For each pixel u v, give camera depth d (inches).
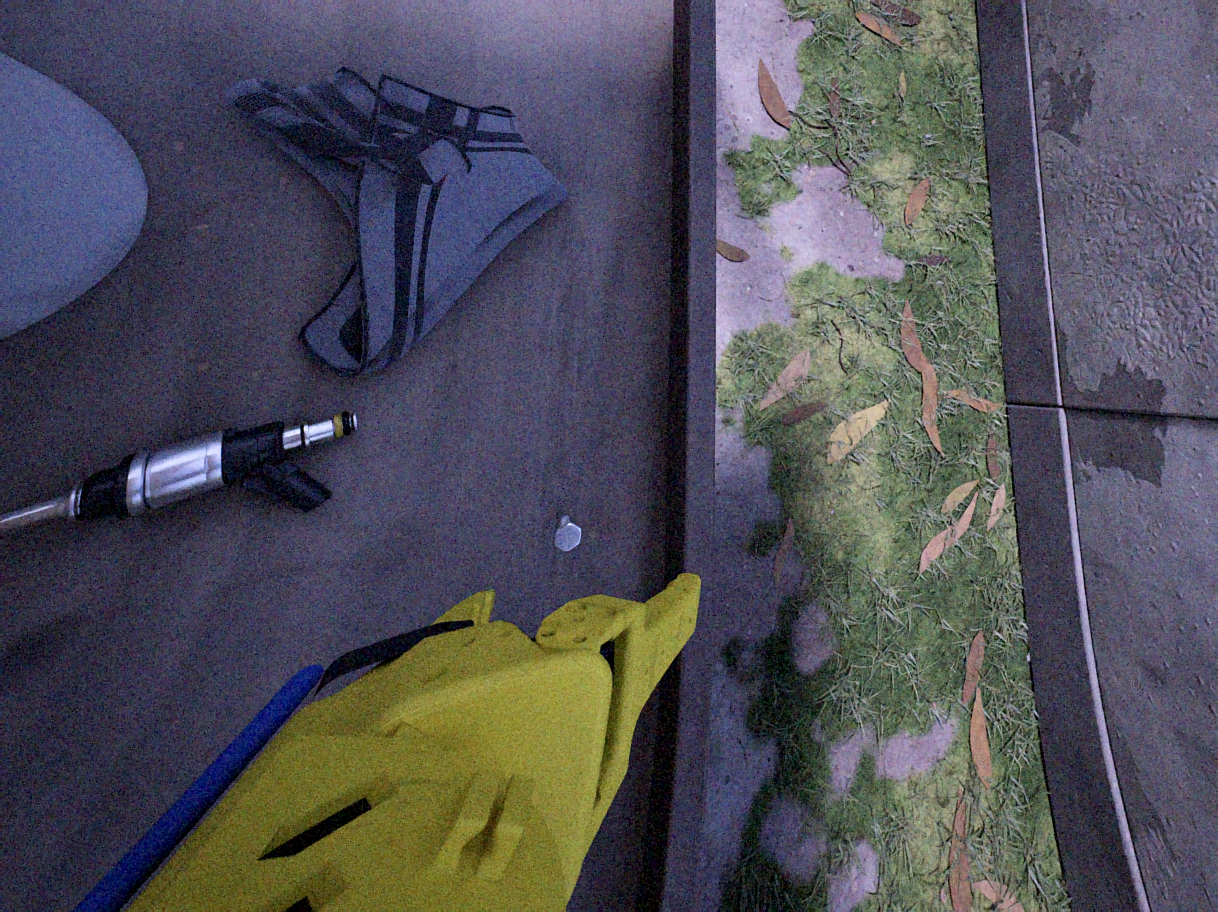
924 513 49.29
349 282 11.86
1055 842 49.16
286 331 11.87
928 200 55.00
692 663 11.47
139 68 12.05
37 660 10.90
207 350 11.57
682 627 9.24
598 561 12.94
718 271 47.04
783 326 48.15
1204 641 38.76
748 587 44.01
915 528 48.94
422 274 11.78
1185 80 40.38
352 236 12.41
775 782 42.80
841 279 50.62
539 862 5.99
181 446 10.82
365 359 11.48
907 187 54.44
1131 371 43.01
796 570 45.39
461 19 13.78
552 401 13.12
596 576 12.88
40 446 11.08
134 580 11.10
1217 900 40.29
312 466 11.70
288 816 5.72
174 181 11.85
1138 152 43.25
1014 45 55.10
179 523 11.24
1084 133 47.66
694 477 12.00
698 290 12.63
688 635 9.44
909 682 47.02
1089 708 45.61
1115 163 44.94
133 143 11.83
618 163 14.45
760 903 41.82
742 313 47.16
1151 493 41.61
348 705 7.21
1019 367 52.68
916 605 48.07
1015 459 52.71
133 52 12.08
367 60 13.03
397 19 13.35
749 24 51.57
